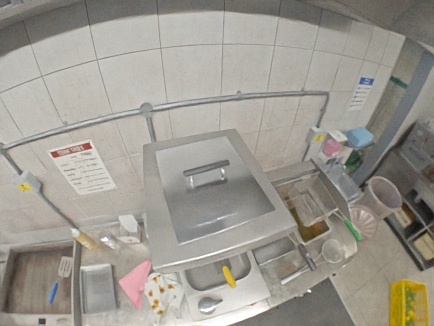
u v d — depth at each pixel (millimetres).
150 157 568
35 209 695
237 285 693
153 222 409
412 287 1190
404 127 1583
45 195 668
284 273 831
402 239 1656
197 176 503
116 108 561
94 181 729
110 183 771
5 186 534
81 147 598
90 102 509
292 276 796
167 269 354
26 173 533
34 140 492
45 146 528
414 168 1451
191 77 584
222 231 404
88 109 521
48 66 373
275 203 464
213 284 769
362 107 1016
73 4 299
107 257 828
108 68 464
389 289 1294
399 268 1443
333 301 1323
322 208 1023
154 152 585
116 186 798
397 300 1111
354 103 952
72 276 671
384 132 1726
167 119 665
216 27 490
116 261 821
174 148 584
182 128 715
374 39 662
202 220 408
